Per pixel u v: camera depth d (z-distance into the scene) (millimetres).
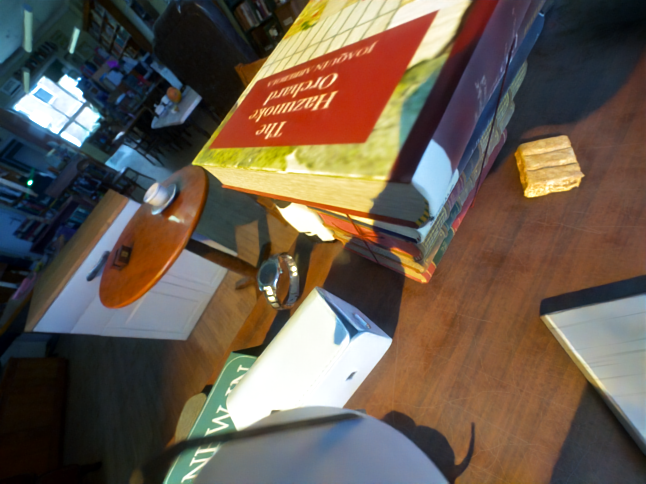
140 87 4293
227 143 157
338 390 168
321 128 101
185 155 3662
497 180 245
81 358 2275
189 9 821
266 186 146
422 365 206
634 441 136
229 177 171
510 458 157
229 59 992
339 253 311
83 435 1668
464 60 75
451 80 74
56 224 2726
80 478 1298
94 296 1086
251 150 130
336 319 134
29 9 3784
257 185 154
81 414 1810
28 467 1509
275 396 132
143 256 733
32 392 1933
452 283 223
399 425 196
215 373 330
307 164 94
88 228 1213
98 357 2095
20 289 1612
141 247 781
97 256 1055
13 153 6708
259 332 321
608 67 238
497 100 146
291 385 130
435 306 222
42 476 1218
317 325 139
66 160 4052
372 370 226
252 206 1877
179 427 307
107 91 4584
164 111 1964
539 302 185
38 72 7882
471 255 226
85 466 1366
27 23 4029
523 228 213
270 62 192
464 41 79
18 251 4278
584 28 272
